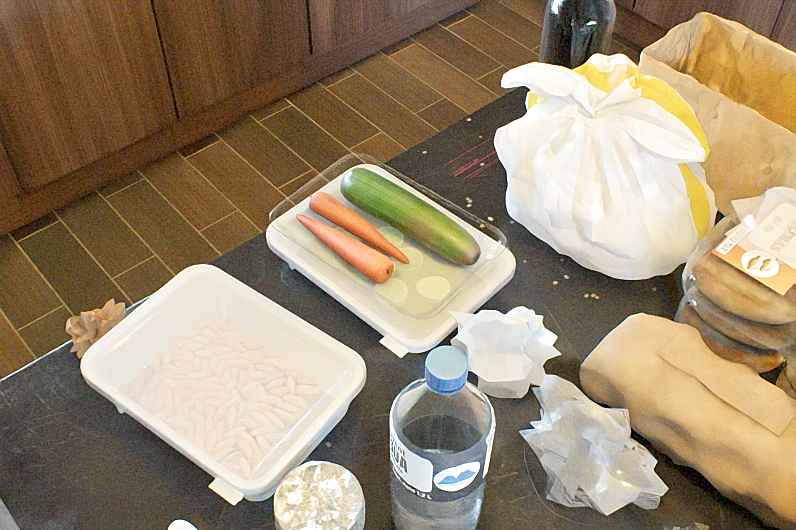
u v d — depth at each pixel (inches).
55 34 84.23
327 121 109.97
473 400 32.74
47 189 96.82
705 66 50.90
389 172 50.11
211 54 98.14
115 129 95.31
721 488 35.72
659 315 43.37
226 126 109.15
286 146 106.79
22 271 93.06
